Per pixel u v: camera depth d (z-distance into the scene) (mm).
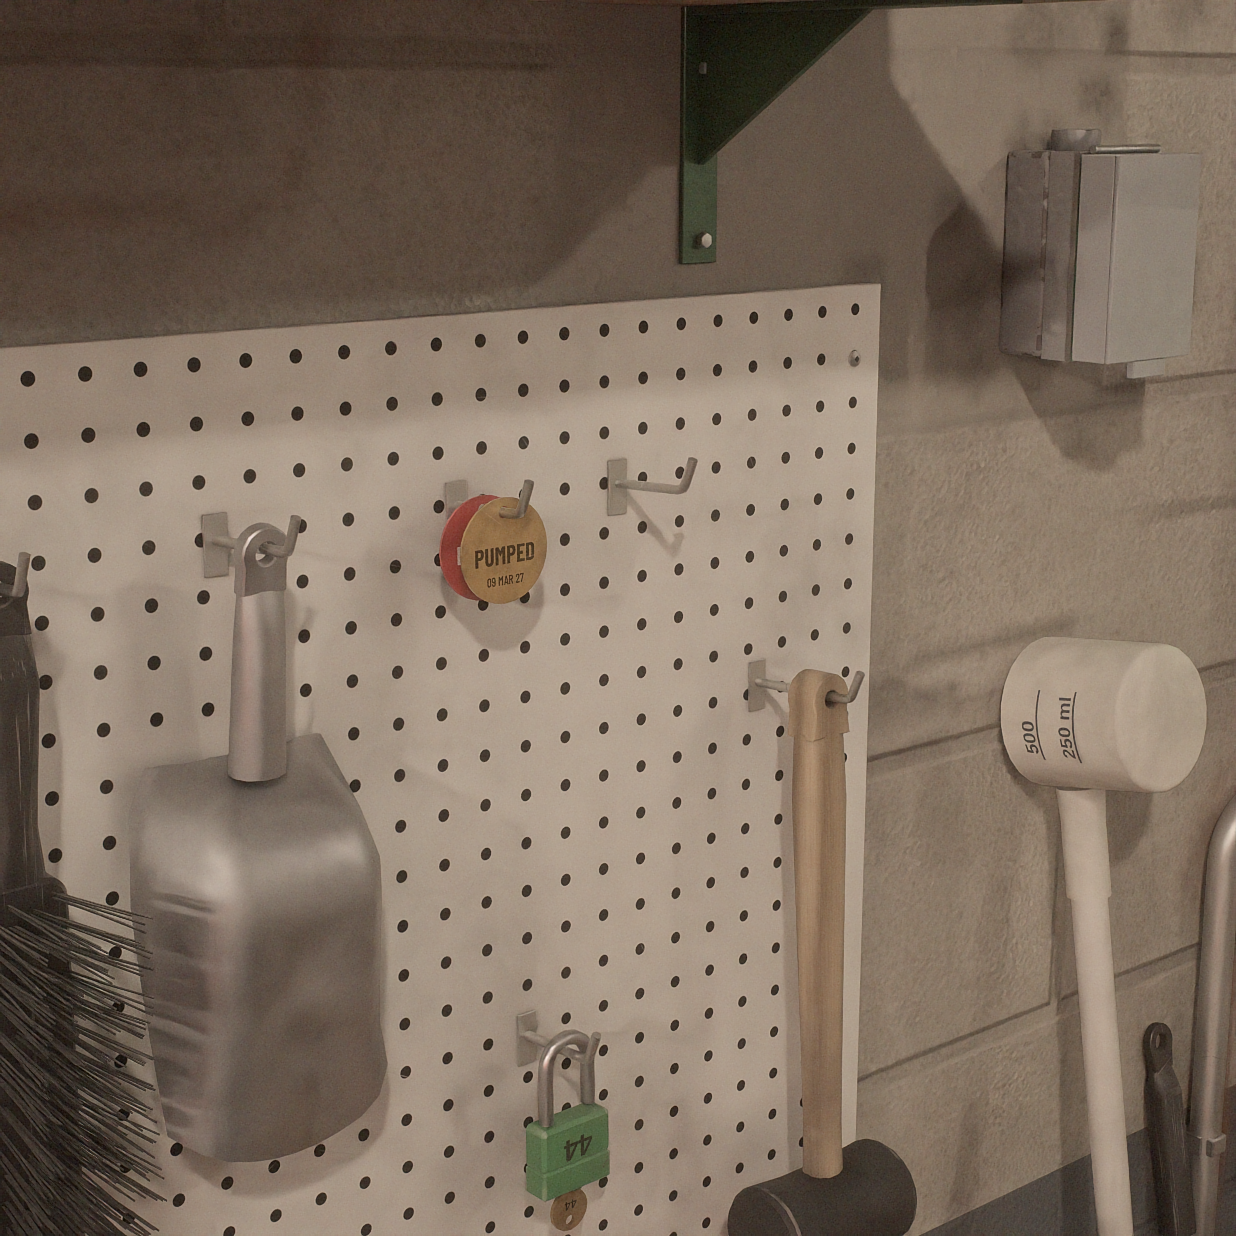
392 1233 1100
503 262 1065
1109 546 1418
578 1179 1119
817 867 1169
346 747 1030
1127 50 1343
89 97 912
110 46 914
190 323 961
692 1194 1239
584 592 1108
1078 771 1339
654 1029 1196
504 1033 1125
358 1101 1003
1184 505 1463
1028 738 1352
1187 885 1545
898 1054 1368
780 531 1192
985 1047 1425
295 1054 969
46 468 907
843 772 1171
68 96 906
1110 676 1313
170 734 967
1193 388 1447
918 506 1291
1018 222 1285
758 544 1183
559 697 1110
